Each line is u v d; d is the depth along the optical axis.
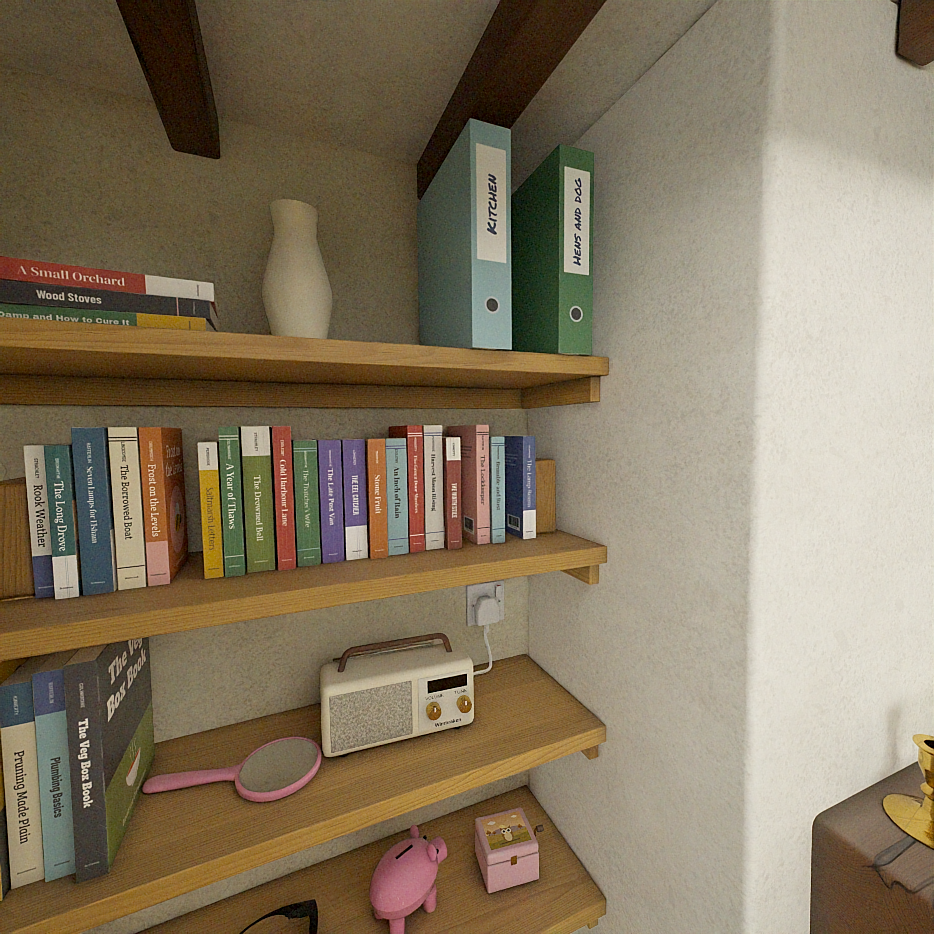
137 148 0.659
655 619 0.629
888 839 0.527
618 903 0.729
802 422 0.506
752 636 0.502
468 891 0.766
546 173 0.659
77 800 0.488
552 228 0.649
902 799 0.573
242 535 0.587
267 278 0.595
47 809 0.491
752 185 0.482
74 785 0.486
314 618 0.795
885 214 0.542
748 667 0.507
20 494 0.512
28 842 0.492
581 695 0.796
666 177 0.584
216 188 0.700
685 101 0.554
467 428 0.750
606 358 0.689
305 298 0.596
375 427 0.817
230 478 0.578
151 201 0.669
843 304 0.521
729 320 0.510
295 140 0.739
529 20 0.467
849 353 0.532
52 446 0.506
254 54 0.583
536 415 0.897
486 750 0.679
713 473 0.536
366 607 0.831
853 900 0.520
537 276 0.692
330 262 0.771
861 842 0.523
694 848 0.586
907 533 0.605
